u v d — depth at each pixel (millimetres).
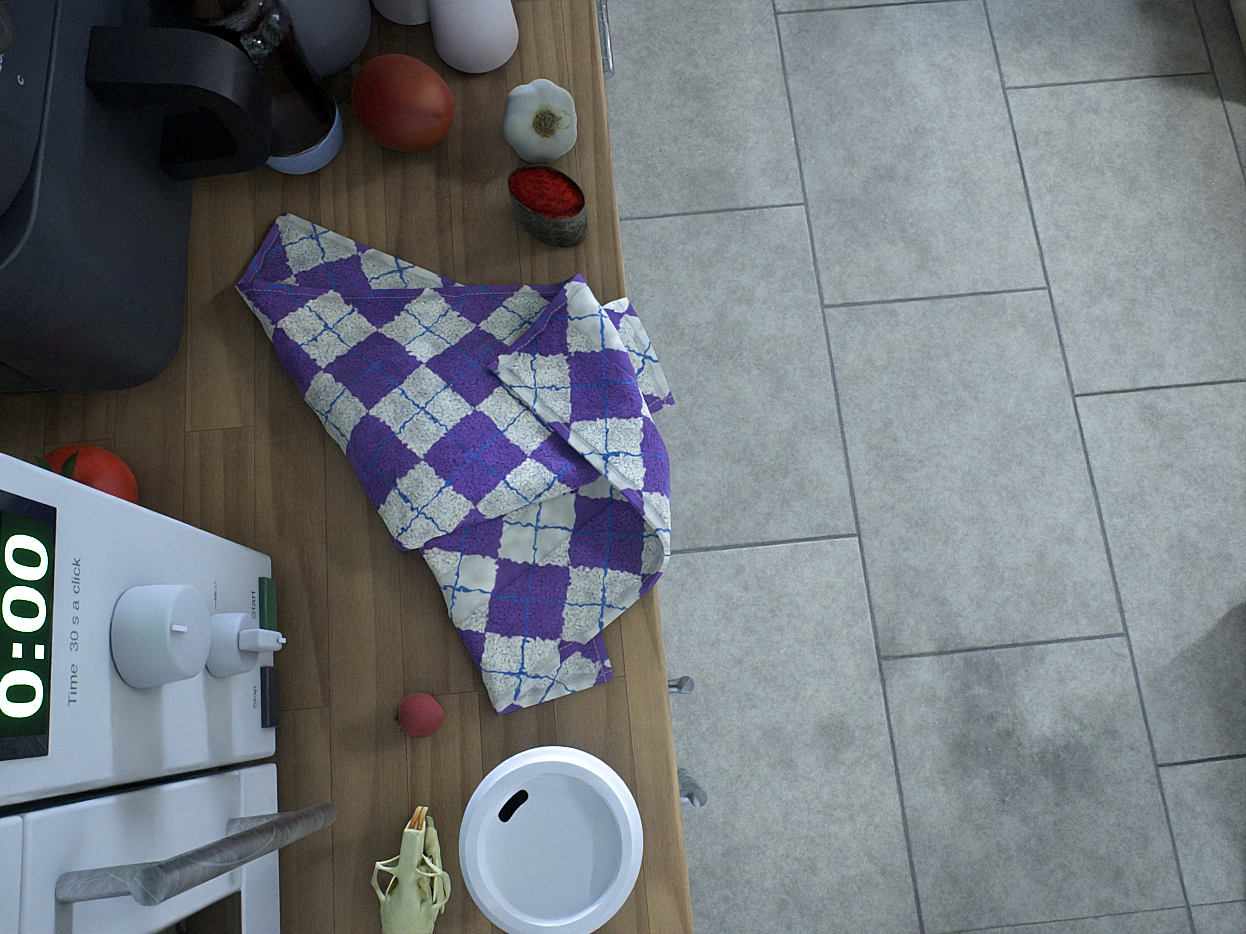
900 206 1600
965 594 1439
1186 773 1377
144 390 551
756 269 1568
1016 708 1397
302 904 484
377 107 540
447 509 503
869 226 1591
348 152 591
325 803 436
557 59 609
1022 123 1642
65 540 318
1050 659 1415
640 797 498
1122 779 1374
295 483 538
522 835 394
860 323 1546
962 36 1685
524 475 511
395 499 508
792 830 1352
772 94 1651
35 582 297
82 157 436
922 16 1694
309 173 587
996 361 1533
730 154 1621
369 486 518
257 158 508
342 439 526
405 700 491
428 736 505
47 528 306
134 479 520
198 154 509
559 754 402
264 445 543
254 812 450
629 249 1574
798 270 1569
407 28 614
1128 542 1461
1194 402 1519
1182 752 1384
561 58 610
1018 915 1327
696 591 1434
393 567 527
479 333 549
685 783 648
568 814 396
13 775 277
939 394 1517
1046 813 1361
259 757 467
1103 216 1599
